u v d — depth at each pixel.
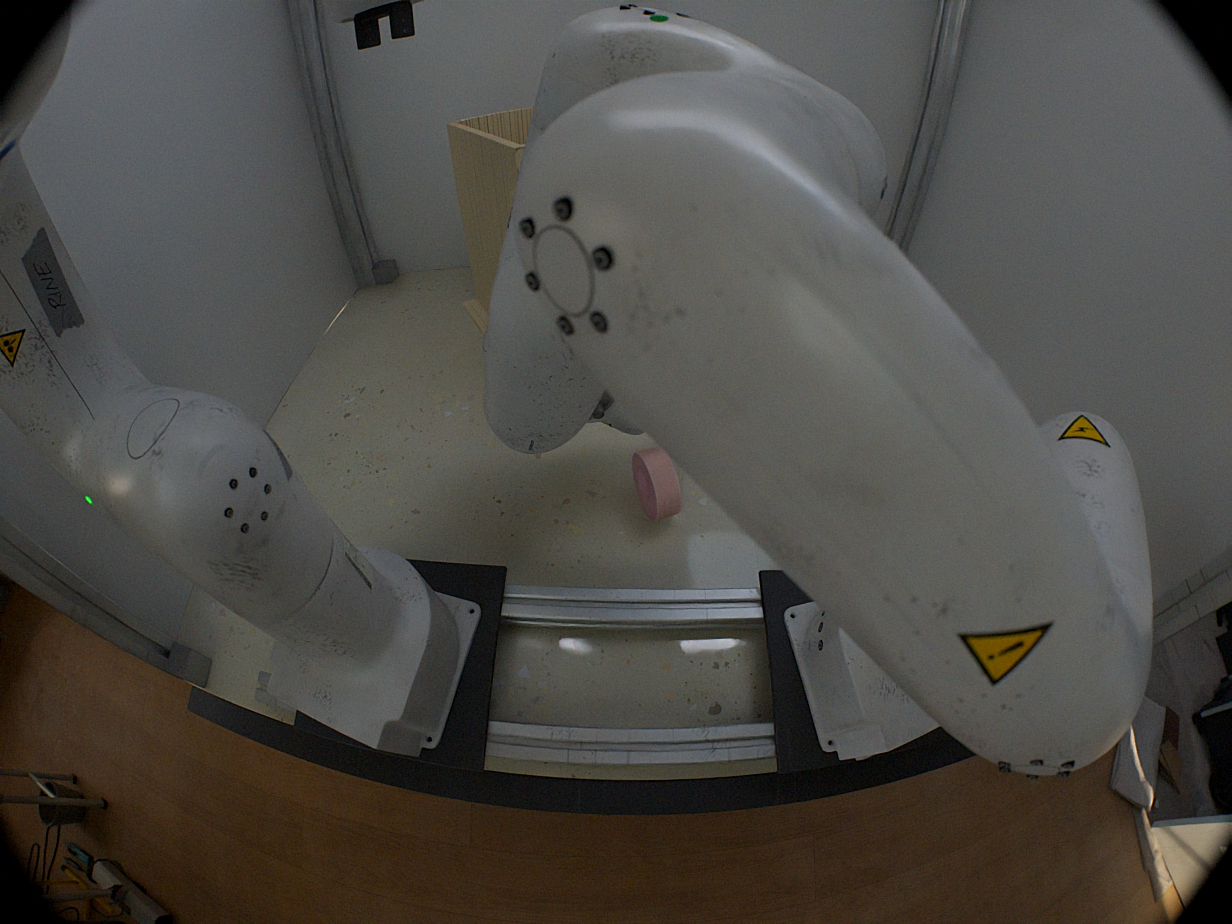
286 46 0.357
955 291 0.560
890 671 0.102
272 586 0.166
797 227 0.062
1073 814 0.629
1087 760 0.067
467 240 0.598
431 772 0.314
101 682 0.818
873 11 0.368
